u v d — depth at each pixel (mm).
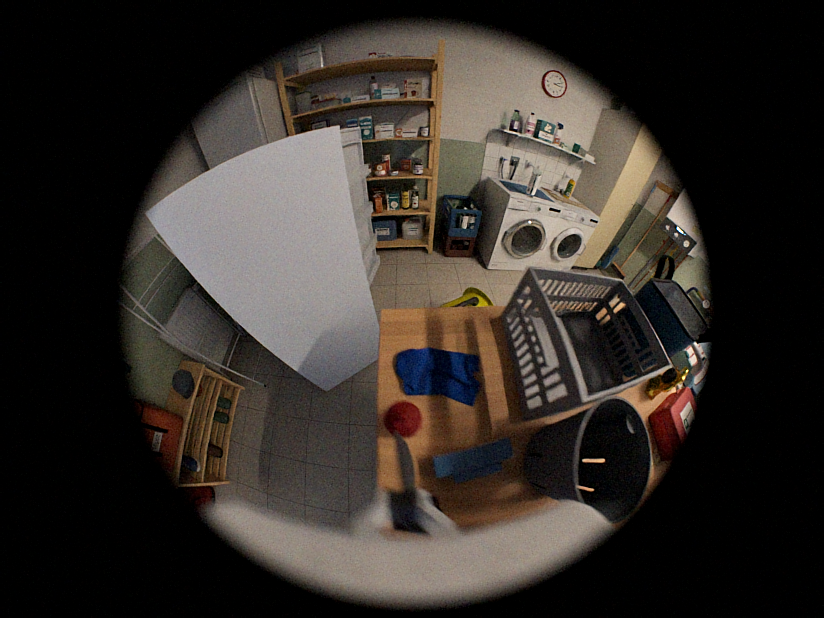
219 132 558
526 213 1378
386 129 1083
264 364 1287
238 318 478
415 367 436
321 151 347
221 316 1168
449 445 346
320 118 1076
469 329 517
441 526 62
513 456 300
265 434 966
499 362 458
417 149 1439
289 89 725
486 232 1841
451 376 432
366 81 868
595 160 1134
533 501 249
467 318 538
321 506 737
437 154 1214
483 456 306
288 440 971
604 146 952
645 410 314
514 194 1271
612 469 187
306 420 1072
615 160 906
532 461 275
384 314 544
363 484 857
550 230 1491
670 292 349
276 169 310
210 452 690
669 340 242
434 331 513
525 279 393
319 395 1186
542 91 821
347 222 551
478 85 897
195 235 258
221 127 538
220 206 270
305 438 997
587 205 1460
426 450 341
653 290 291
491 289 1780
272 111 685
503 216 1432
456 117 1169
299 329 704
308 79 686
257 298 495
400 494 91
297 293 597
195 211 229
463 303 1078
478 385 423
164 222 182
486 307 561
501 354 471
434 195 1522
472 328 518
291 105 836
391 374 443
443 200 1855
